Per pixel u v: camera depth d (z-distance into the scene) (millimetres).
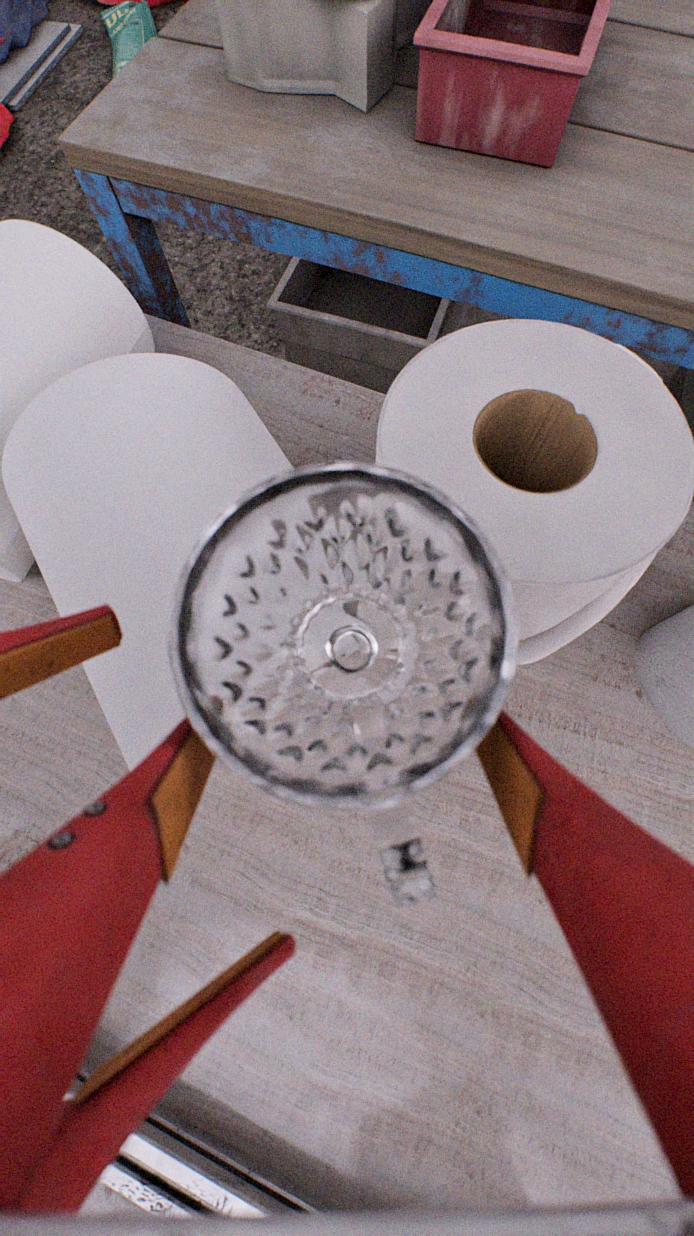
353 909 336
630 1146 293
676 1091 51
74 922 64
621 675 382
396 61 427
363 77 383
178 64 432
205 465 255
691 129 391
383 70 393
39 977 56
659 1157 291
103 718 380
